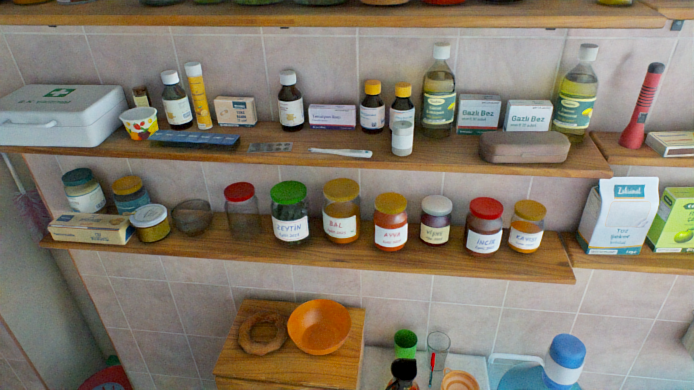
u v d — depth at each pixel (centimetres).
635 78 89.9
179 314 149.0
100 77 105.2
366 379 134.1
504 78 93.3
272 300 139.4
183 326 152.2
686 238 101.6
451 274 101.6
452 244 108.4
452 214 113.3
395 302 132.9
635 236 100.6
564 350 110.4
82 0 87.5
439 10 75.1
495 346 137.7
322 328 126.7
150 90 105.4
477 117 93.9
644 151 88.7
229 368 117.4
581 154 88.4
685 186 101.1
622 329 127.1
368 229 114.0
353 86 98.4
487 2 79.1
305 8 79.2
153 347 161.0
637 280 117.1
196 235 113.9
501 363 141.5
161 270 138.5
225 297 141.5
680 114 92.6
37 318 180.3
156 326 154.2
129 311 151.6
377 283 129.7
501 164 86.1
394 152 90.1
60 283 191.6
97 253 138.1
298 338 122.1
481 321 132.6
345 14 74.6
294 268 130.7
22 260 171.7
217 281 138.0
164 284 141.9
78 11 82.1
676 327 124.1
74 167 120.9
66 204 128.6
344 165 89.6
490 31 88.6
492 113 93.1
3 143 97.6
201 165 115.1
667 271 100.2
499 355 117.0
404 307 133.6
